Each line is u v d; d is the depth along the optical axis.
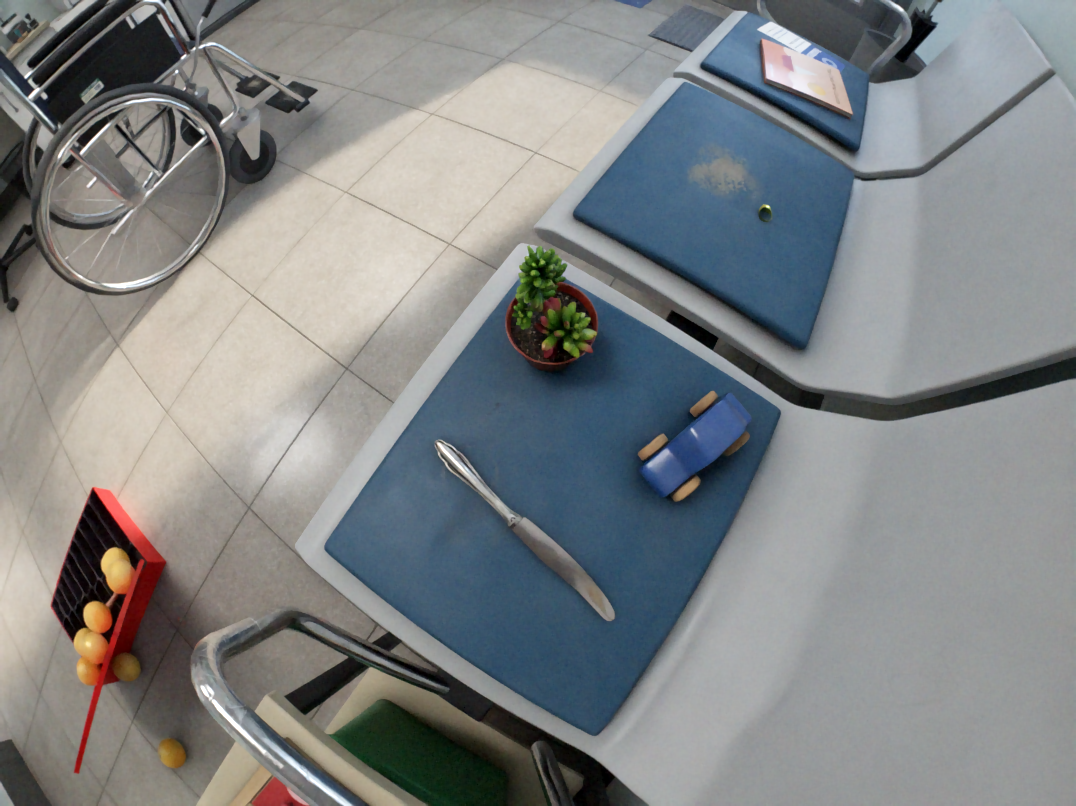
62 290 1.093
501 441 0.435
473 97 1.235
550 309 0.387
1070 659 0.090
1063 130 0.195
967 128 0.386
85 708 0.646
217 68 0.788
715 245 0.505
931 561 0.236
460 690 0.448
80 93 0.518
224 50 0.766
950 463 0.265
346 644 0.400
